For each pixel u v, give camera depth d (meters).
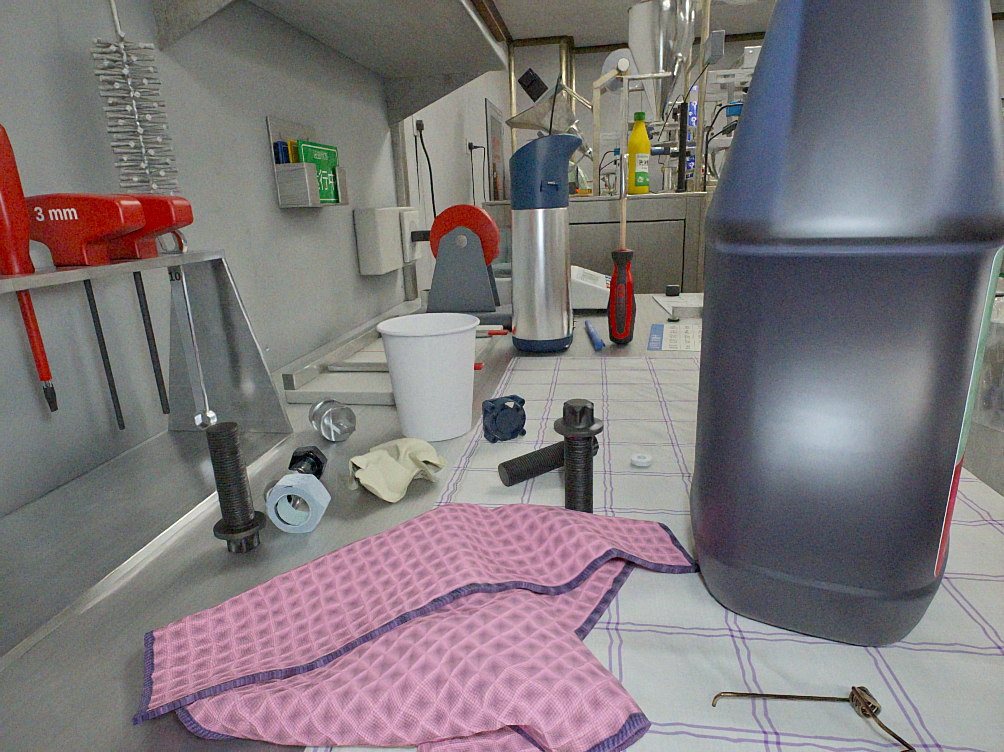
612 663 0.234
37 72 0.395
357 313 0.924
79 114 0.427
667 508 0.348
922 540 0.211
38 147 0.395
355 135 0.914
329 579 0.273
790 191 0.196
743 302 0.213
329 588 0.270
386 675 0.205
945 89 0.177
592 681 0.193
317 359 0.608
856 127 0.186
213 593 0.289
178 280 0.422
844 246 0.191
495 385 0.598
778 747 0.196
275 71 0.686
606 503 0.357
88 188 0.434
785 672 0.226
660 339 0.755
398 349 0.440
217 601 0.283
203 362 0.469
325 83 0.813
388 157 1.059
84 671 0.243
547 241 0.676
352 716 0.195
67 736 0.212
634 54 1.946
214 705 0.204
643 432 0.461
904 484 0.204
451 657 0.204
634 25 1.900
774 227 0.199
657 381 0.586
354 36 0.777
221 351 0.464
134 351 0.478
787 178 0.196
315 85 0.784
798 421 0.212
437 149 2.953
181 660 0.239
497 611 0.226
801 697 0.210
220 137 0.587
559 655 0.203
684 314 0.883
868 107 0.184
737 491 0.232
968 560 0.288
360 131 0.934
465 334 0.446
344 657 0.222
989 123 0.178
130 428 0.474
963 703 0.209
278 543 0.330
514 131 5.505
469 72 1.014
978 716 0.204
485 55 0.907
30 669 0.245
